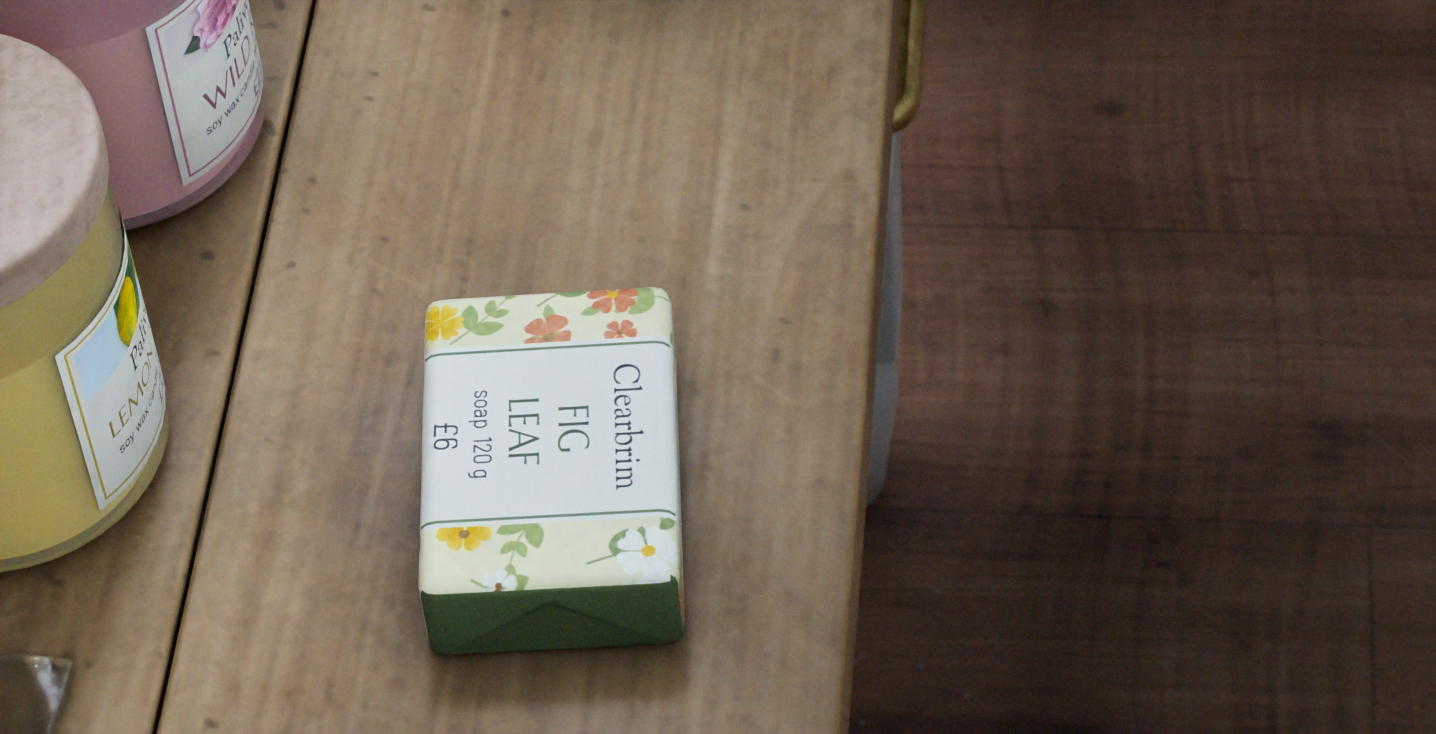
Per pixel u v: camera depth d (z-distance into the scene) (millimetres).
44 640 842
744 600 814
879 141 898
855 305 865
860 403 845
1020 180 1915
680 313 873
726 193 895
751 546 824
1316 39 1944
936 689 1716
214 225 918
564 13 946
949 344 1851
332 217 913
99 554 855
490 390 832
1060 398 1816
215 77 895
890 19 925
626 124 916
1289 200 1873
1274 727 1668
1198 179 1894
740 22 933
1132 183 1900
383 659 821
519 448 819
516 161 914
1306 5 1961
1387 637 1688
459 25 950
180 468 868
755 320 867
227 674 826
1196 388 1804
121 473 845
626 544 796
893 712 1712
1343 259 1841
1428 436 1759
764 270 877
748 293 873
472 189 911
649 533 797
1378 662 1680
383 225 908
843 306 865
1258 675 1688
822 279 872
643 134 913
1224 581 1726
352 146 928
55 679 834
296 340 888
